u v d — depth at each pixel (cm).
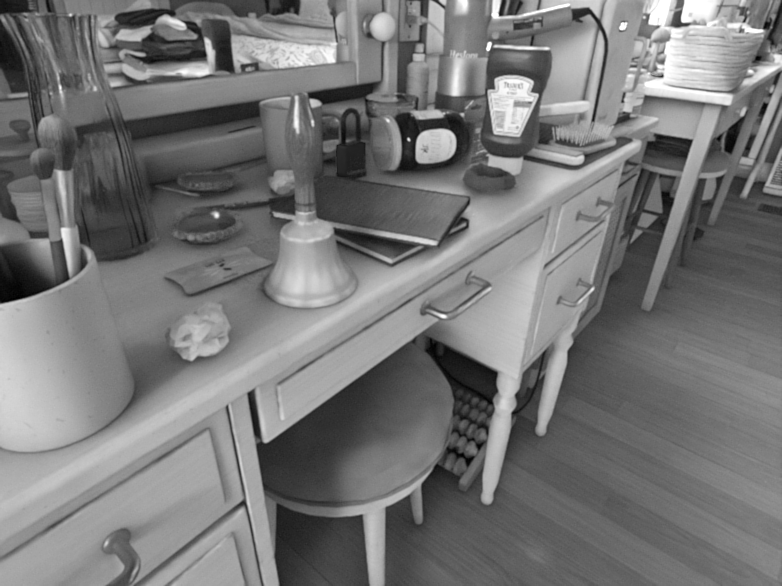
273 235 53.7
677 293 196.8
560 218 78.4
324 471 66.4
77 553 31.5
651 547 105.9
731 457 127.1
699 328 176.3
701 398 145.5
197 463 36.7
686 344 168.0
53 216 24.1
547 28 87.6
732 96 143.2
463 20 86.8
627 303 189.6
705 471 123.2
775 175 291.9
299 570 100.0
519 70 65.6
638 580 99.8
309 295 41.5
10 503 25.7
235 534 43.6
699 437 132.6
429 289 54.4
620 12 94.7
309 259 41.2
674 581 99.8
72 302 26.0
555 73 102.7
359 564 101.4
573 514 112.2
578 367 156.4
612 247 144.4
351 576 99.3
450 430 79.6
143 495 33.9
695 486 119.3
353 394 78.0
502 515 111.6
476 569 101.0
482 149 77.7
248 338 37.9
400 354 86.0
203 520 39.8
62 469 27.4
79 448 28.6
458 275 58.4
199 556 41.0
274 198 61.0
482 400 135.6
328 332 40.5
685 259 214.2
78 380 27.4
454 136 70.7
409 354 86.0
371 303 43.7
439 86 94.5
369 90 104.5
